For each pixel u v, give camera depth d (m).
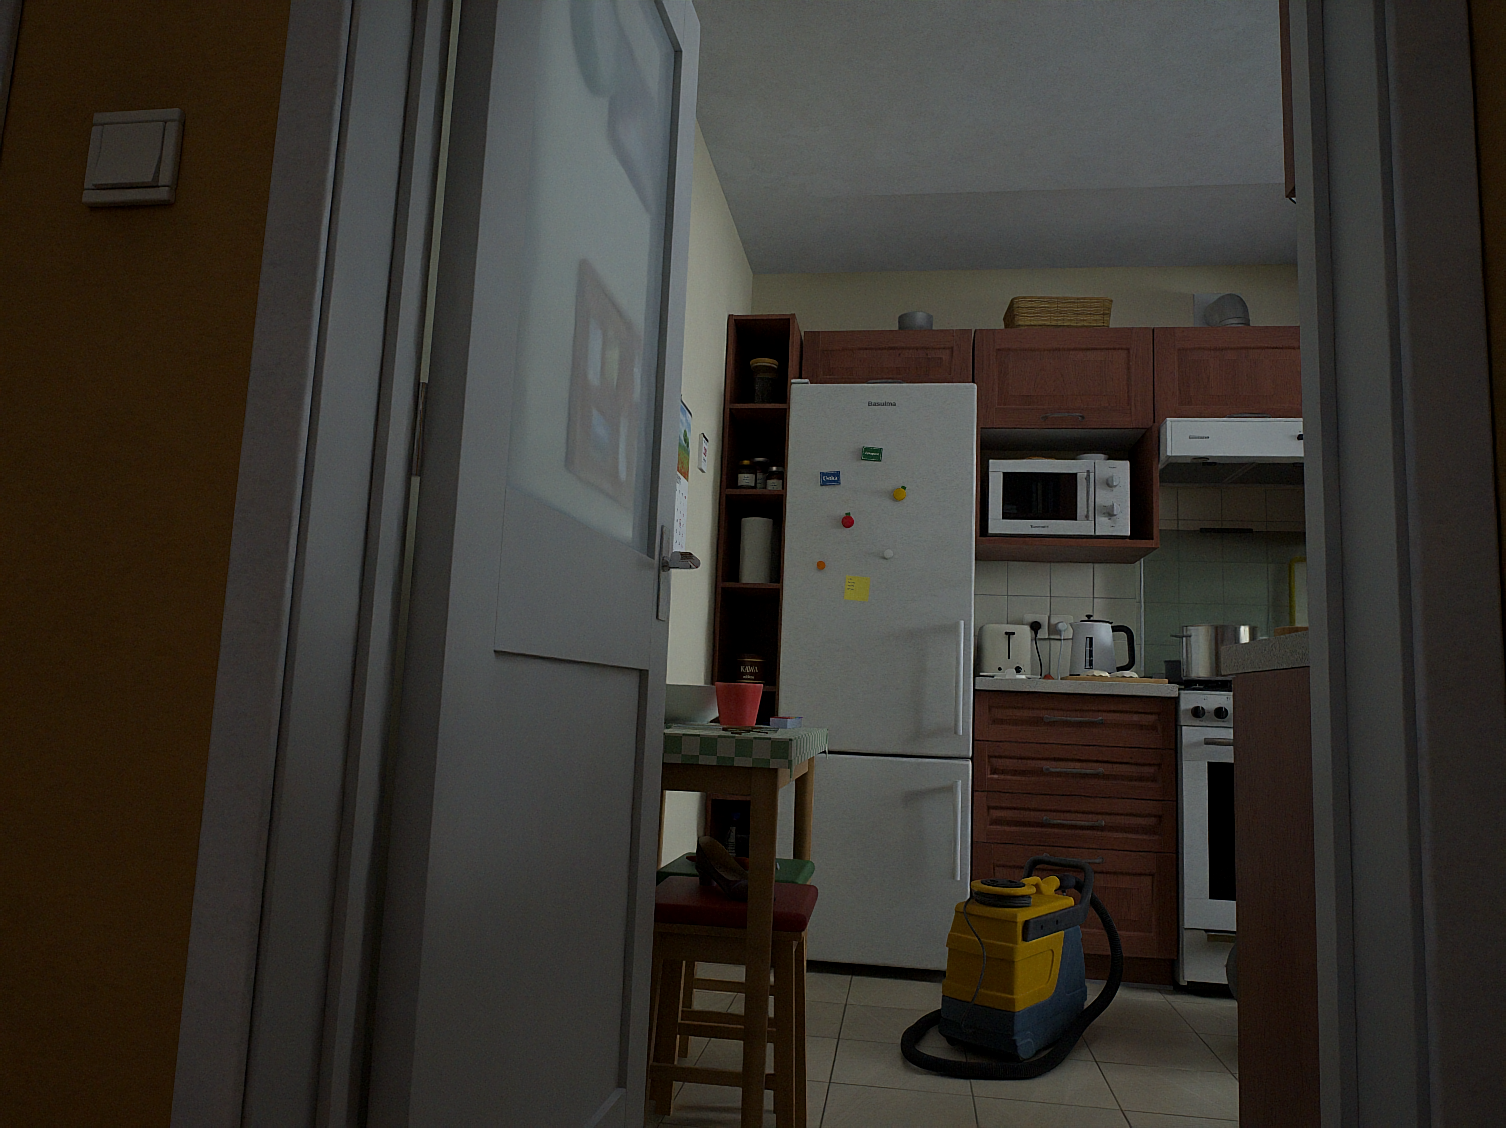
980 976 2.386
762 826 1.752
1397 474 0.694
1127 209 3.506
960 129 3.065
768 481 3.674
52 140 0.891
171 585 0.817
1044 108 2.939
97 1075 0.771
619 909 1.519
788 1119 1.751
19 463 0.852
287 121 0.844
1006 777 3.213
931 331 3.693
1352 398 0.762
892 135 3.113
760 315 3.623
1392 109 0.719
